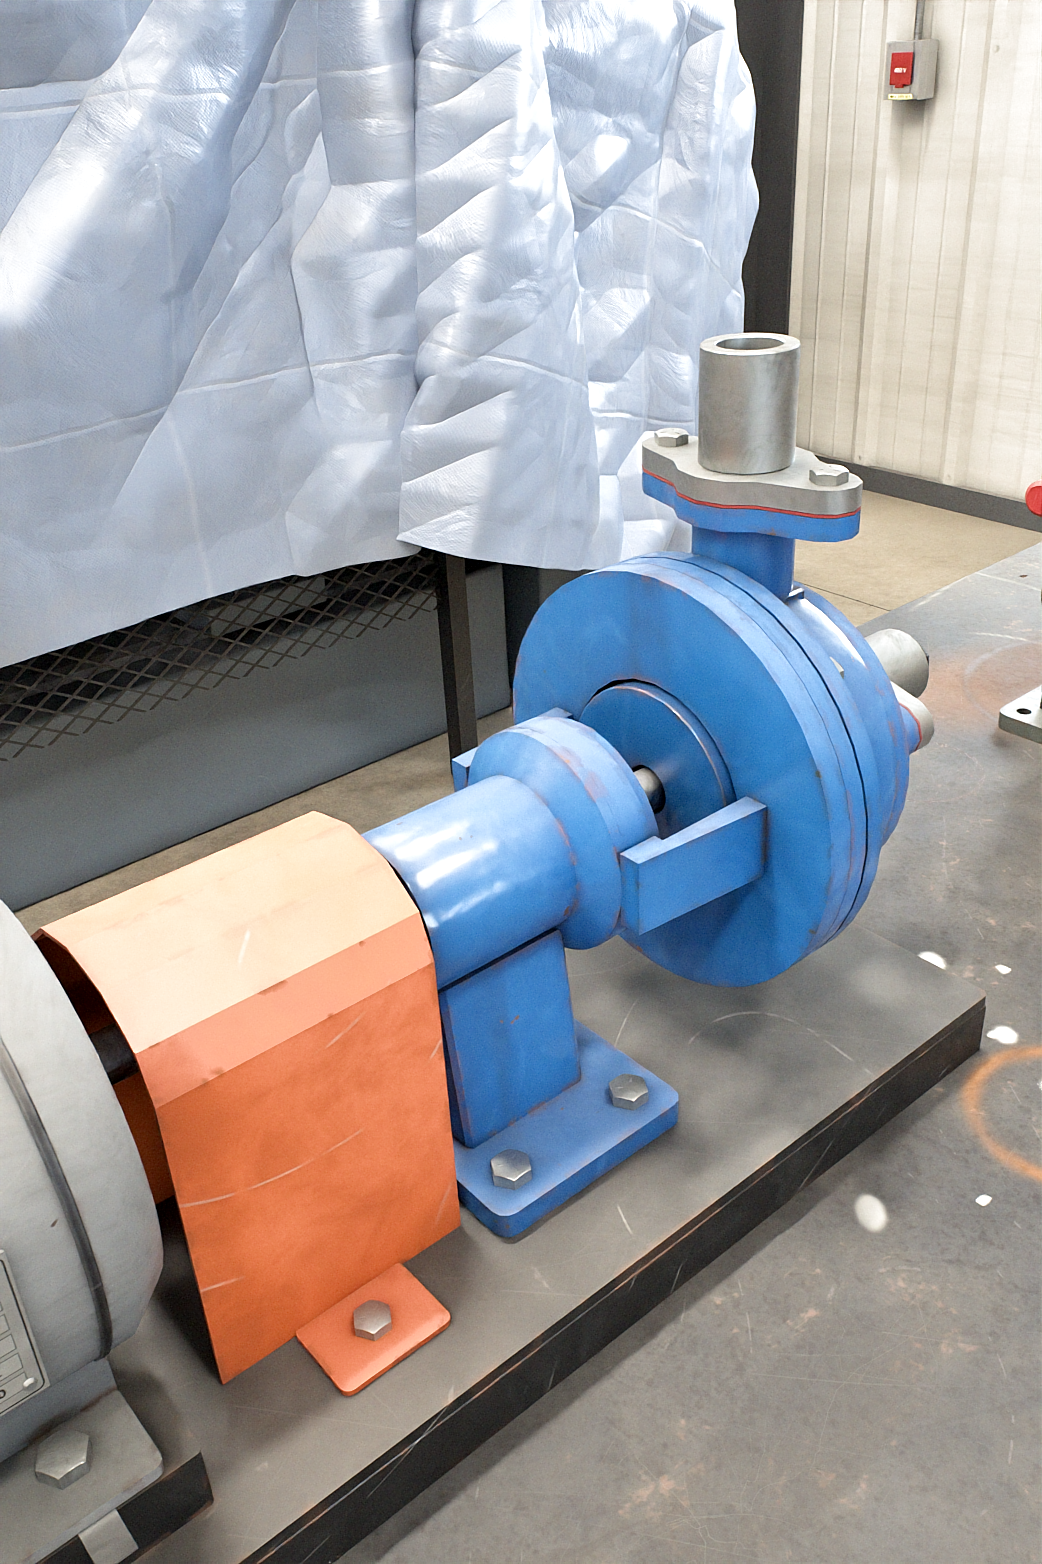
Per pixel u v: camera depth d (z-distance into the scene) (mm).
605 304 2421
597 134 2317
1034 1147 500
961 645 895
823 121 3628
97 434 1785
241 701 2347
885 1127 513
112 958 352
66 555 1822
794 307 3904
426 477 2031
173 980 351
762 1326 438
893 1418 407
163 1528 354
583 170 2309
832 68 3550
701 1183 454
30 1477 343
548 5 2176
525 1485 395
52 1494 339
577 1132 464
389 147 1860
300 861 388
